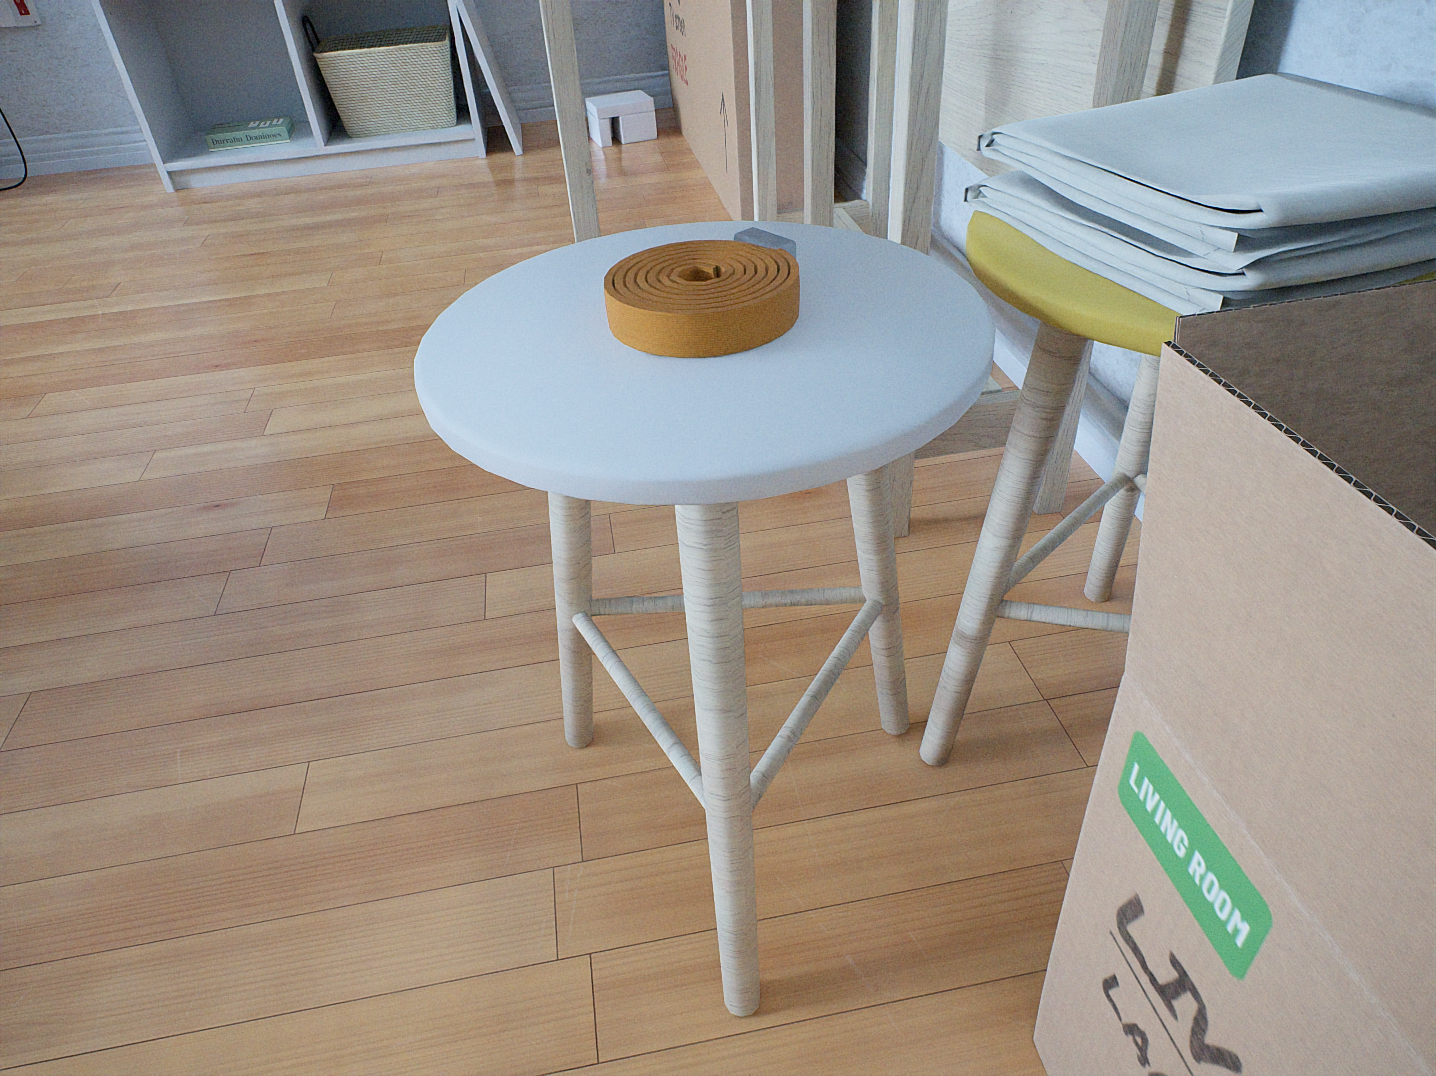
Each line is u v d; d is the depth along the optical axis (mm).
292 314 1755
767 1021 681
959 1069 648
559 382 501
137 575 1148
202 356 1633
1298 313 381
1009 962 705
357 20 2551
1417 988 299
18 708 980
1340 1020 341
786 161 1871
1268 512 310
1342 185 489
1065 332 614
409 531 1187
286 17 2257
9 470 1366
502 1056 673
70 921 780
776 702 923
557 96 1084
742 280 528
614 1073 660
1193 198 502
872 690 928
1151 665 420
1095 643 961
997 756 856
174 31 2495
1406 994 305
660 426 459
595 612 782
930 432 463
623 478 432
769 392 479
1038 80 1099
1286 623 316
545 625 1032
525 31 2658
